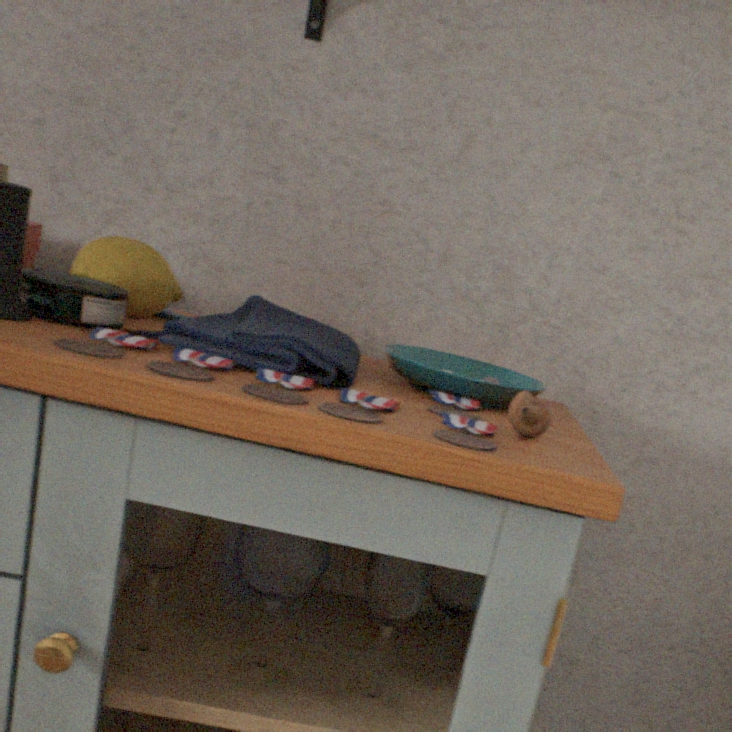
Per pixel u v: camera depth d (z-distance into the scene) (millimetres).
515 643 884
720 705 1388
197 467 815
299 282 1177
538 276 1195
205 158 1129
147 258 992
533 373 1230
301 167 1139
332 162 1140
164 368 805
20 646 850
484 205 1166
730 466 1285
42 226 1137
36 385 767
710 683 1377
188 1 1080
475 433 870
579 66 1129
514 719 906
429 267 1183
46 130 1108
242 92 1111
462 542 852
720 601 1341
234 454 814
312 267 1173
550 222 1178
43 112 1102
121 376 770
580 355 1228
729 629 1354
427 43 1111
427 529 846
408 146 1141
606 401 1247
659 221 1187
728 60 1139
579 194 1171
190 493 821
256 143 1128
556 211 1175
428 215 1165
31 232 1069
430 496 837
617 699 1373
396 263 1179
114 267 972
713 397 1256
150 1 1078
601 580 1319
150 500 820
